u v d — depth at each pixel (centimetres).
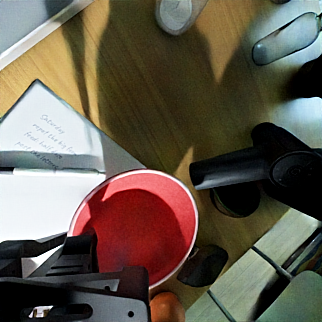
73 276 8.8
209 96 24.8
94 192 15.1
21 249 11.1
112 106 20.7
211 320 146.4
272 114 29.5
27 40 15.9
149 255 21.4
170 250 21.1
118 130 21.4
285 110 30.4
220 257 26.5
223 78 25.1
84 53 18.8
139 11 19.9
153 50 21.1
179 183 18.1
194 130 25.0
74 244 11.1
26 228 19.8
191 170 22.8
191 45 22.6
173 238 21.5
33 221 19.9
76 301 6.9
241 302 156.0
